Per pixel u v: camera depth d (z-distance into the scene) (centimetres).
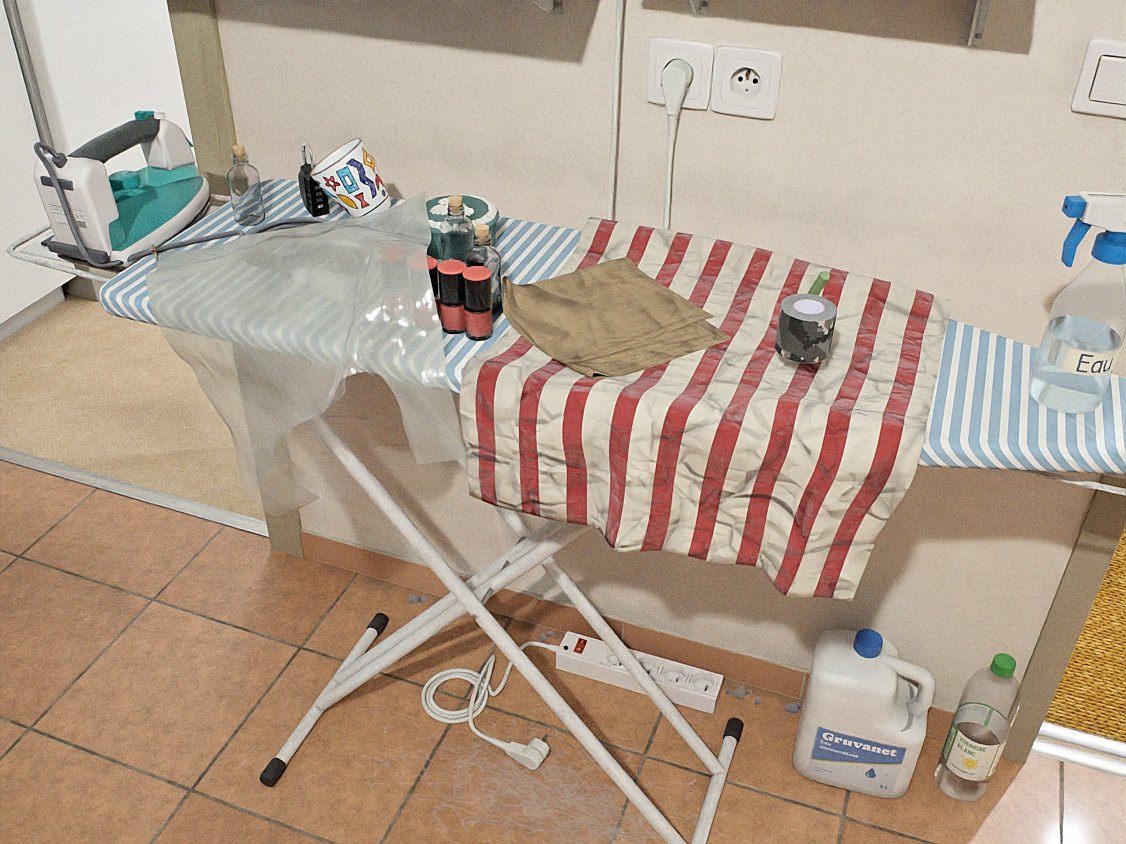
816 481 102.3
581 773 175.0
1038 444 102.4
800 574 107.7
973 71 123.1
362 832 165.4
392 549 205.8
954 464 103.1
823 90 130.4
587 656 190.2
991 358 115.0
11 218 268.1
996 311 137.9
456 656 195.1
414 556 204.6
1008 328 138.5
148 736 179.3
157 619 201.2
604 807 169.8
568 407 106.0
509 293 119.2
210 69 158.5
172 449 244.2
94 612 202.3
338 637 198.4
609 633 164.1
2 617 200.7
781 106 133.3
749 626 183.8
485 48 142.9
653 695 167.6
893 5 122.3
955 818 168.9
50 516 224.5
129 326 288.4
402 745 178.9
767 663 185.9
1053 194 127.4
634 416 104.2
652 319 119.5
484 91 146.4
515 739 180.3
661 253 132.3
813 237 141.2
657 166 143.5
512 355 113.0
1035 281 133.9
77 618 200.9
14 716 182.0
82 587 207.6
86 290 298.0
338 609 204.2
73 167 123.1
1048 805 171.0
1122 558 218.4
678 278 128.3
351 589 208.6
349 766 175.3
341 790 171.5
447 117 150.6
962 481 153.4
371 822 166.9
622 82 138.8
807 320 105.6
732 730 179.2
